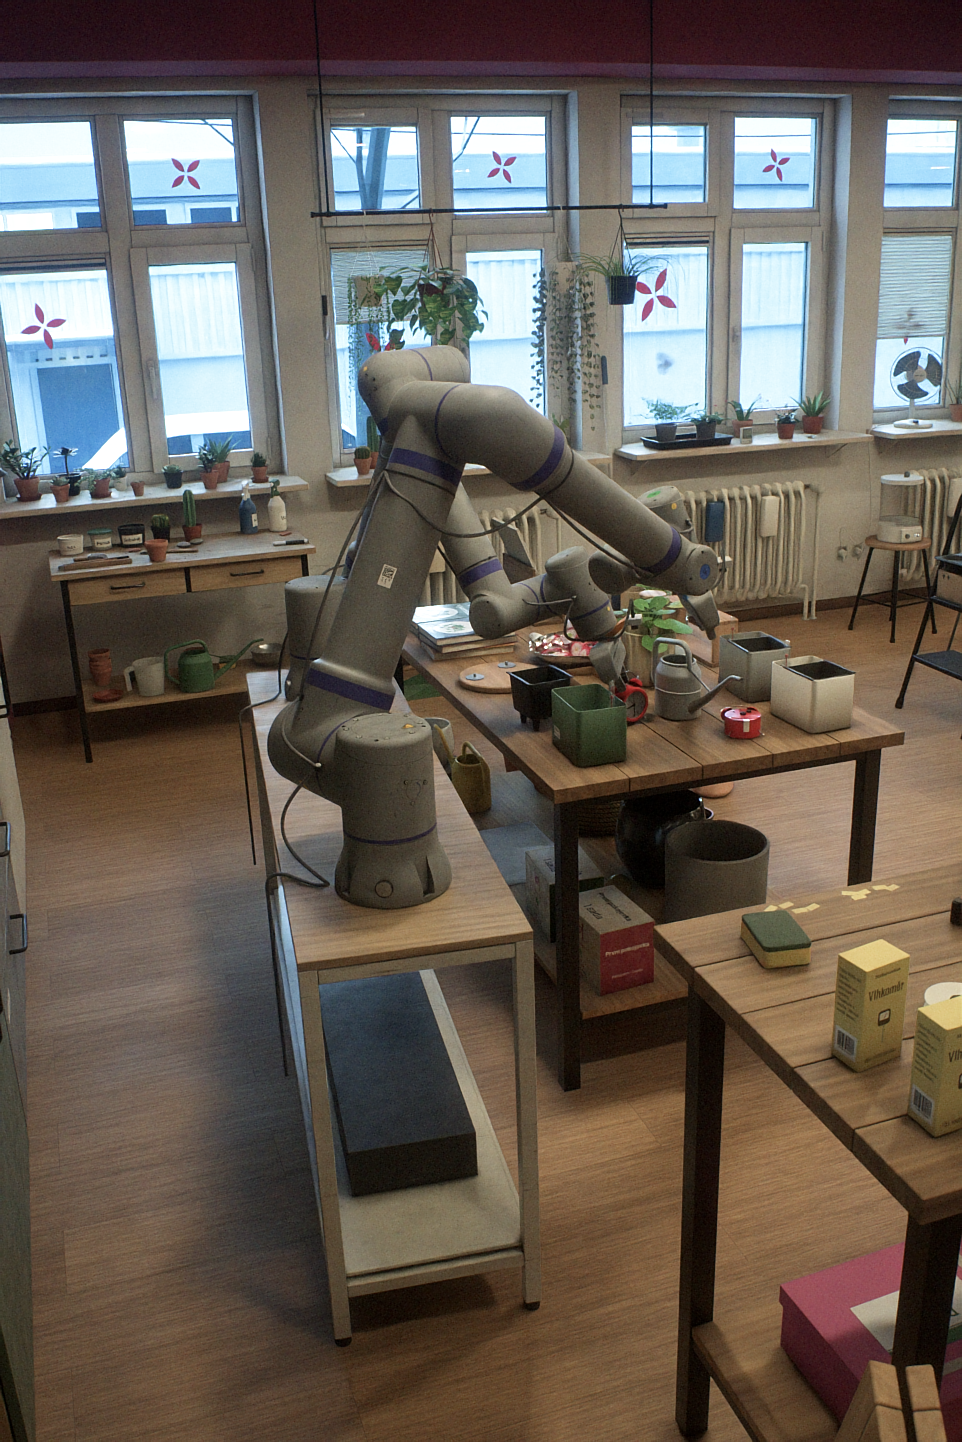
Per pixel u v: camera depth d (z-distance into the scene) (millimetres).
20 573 5413
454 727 5239
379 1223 2300
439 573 5812
